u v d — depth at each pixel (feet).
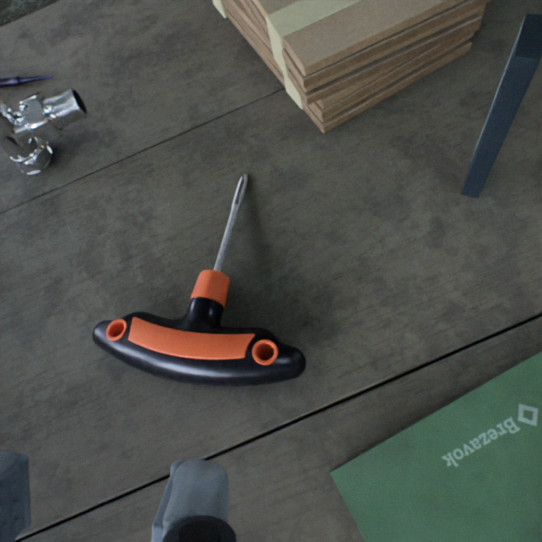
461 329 0.754
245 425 0.757
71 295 0.922
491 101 0.921
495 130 0.679
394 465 0.657
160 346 0.733
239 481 0.725
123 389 0.821
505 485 0.623
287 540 0.680
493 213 0.825
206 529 0.256
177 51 1.158
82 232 0.980
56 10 1.325
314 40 0.809
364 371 0.756
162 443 0.770
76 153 1.081
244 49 1.116
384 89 0.954
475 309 0.763
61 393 0.840
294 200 0.914
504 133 0.678
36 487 0.780
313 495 0.697
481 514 0.615
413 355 0.752
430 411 0.714
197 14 1.201
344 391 0.749
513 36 0.976
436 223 0.837
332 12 0.827
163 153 1.027
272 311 0.828
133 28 1.227
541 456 0.628
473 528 0.610
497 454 0.639
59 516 0.754
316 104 0.909
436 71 0.977
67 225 0.996
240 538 0.692
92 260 0.946
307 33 0.819
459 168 0.874
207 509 0.282
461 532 0.611
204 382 0.731
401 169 0.897
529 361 0.679
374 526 0.632
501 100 0.627
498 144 0.702
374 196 0.884
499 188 0.842
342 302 0.810
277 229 0.894
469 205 0.840
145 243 0.939
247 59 1.100
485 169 0.764
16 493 0.319
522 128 0.883
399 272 0.813
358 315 0.796
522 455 0.633
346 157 0.932
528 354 0.721
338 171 0.922
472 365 0.729
